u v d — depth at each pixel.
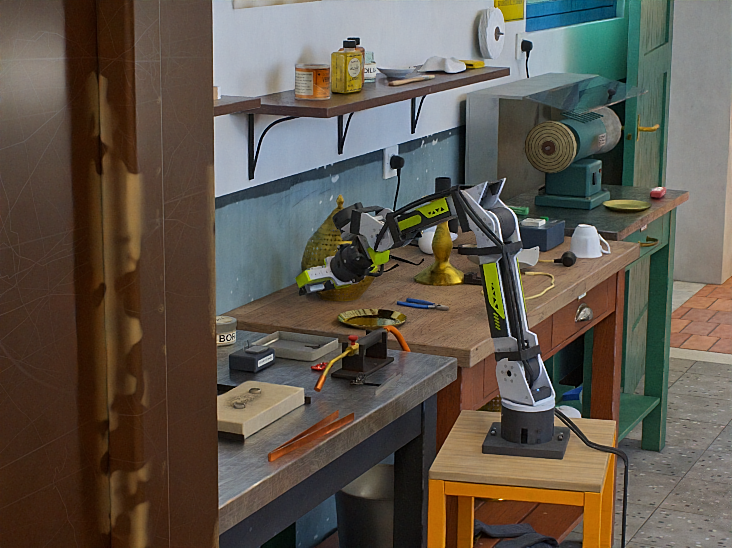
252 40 3.563
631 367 5.864
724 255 7.801
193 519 0.437
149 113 0.380
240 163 3.568
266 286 3.734
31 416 0.366
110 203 0.380
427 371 3.112
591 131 4.886
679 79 7.699
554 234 4.290
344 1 3.957
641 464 5.222
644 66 5.535
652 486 5.019
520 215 4.763
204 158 0.424
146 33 0.375
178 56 0.407
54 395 0.373
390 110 4.268
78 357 0.380
